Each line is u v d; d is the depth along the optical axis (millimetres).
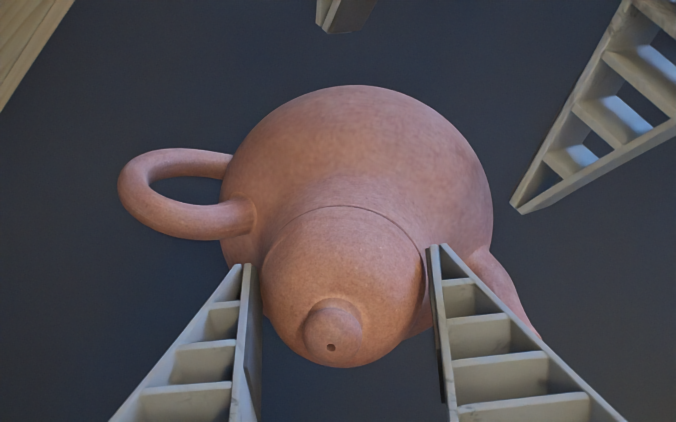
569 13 612
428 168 290
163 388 245
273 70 632
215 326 270
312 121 292
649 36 240
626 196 571
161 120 634
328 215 272
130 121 637
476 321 252
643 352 541
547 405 229
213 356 257
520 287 564
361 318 264
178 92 638
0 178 640
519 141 591
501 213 579
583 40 605
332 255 264
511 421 231
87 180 629
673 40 596
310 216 274
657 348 541
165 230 282
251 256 299
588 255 564
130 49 655
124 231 614
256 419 260
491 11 621
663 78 230
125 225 615
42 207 629
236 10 651
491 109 601
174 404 246
